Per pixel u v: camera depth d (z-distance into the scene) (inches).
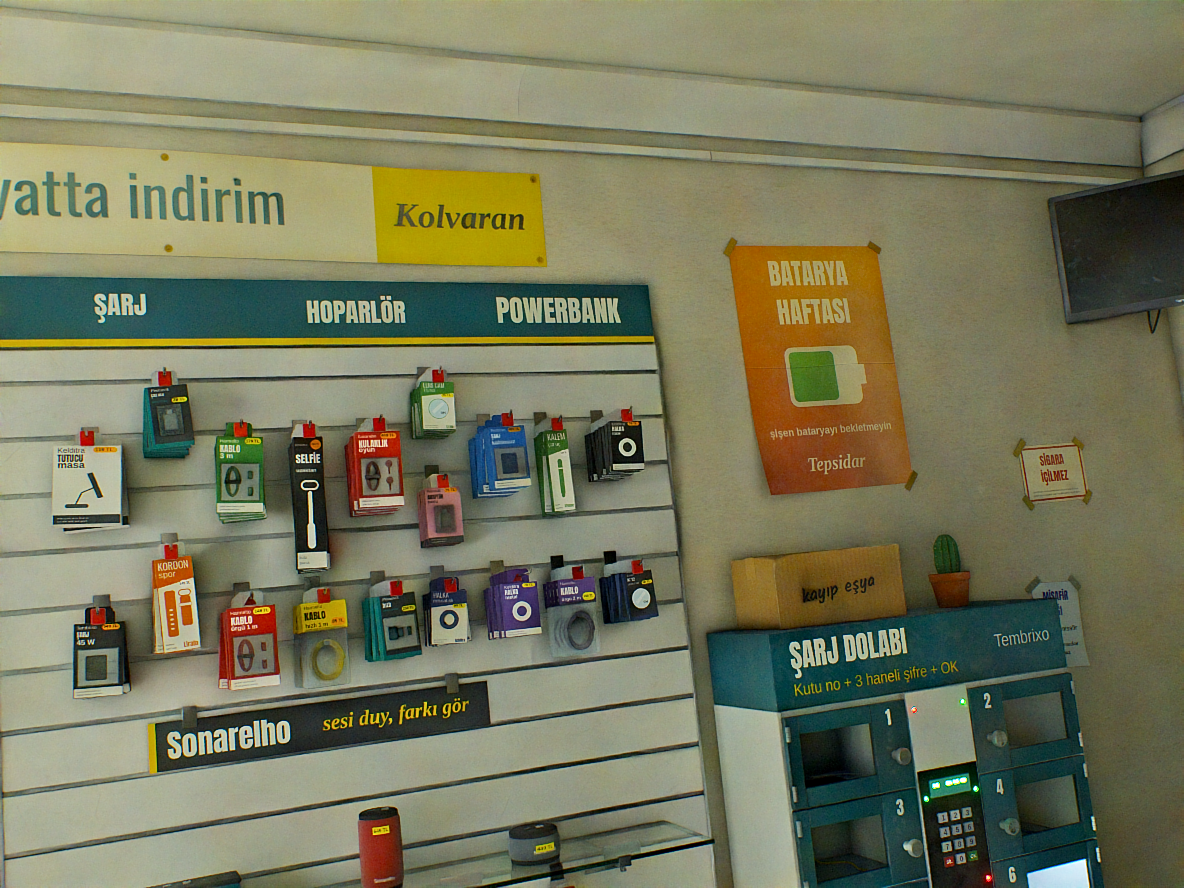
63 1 76.54
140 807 74.39
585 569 88.99
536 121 94.15
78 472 72.13
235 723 77.24
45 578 74.43
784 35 91.73
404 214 88.42
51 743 73.03
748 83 99.06
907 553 101.88
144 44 81.24
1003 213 112.93
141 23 79.79
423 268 88.72
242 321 82.04
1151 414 116.24
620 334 93.59
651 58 93.44
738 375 98.13
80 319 77.88
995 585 105.08
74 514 71.65
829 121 105.25
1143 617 111.38
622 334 93.66
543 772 85.08
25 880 71.27
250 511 74.92
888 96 104.91
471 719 83.45
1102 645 108.81
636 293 94.78
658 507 92.68
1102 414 113.65
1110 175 119.58
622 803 87.05
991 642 90.71
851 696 84.96
